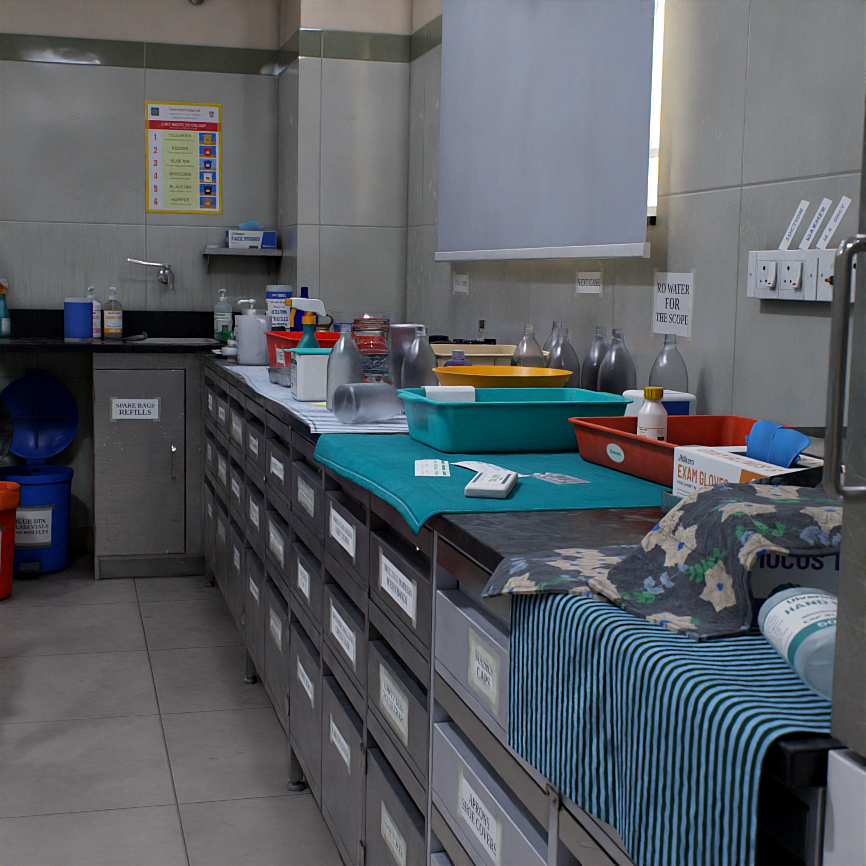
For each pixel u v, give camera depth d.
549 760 1.214
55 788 2.925
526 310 3.698
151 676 3.746
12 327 5.180
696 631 1.074
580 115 3.124
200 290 5.368
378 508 2.033
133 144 5.237
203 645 4.067
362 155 4.950
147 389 4.835
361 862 2.155
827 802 0.818
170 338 5.199
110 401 4.806
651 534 1.200
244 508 3.653
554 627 1.201
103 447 4.819
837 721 0.806
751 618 1.080
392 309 5.046
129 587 4.791
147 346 4.802
